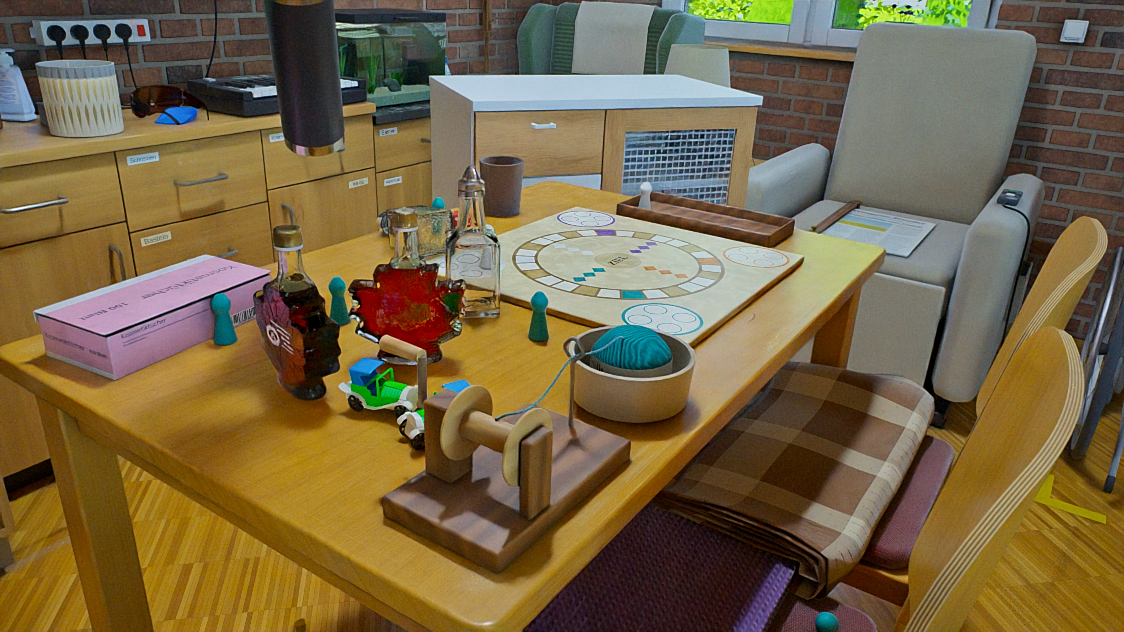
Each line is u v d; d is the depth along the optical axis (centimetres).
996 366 124.6
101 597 101.5
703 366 93.6
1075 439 219.6
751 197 235.4
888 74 268.5
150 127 190.8
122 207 184.6
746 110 203.1
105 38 206.5
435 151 218.3
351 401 80.8
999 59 250.9
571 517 66.6
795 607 93.3
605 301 107.8
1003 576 172.7
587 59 330.6
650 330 83.5
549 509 64.3
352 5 275.6
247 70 248.6
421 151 263.1
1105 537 186.6
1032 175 252.6
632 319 102.5
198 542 172.6
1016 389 75.8
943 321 280.5
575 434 74.8
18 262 169.2
